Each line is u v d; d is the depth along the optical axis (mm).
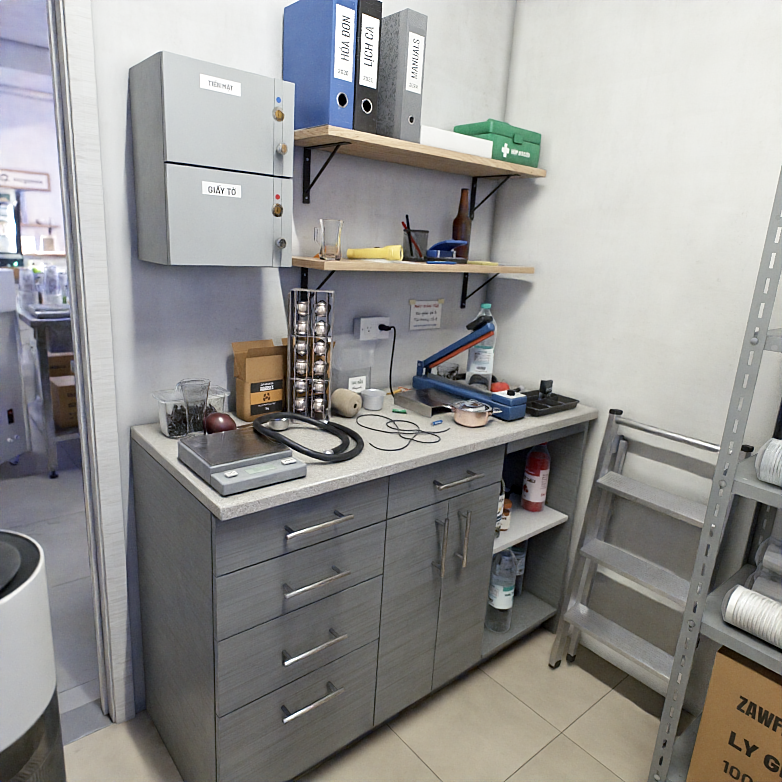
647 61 1682
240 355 1569
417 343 2069
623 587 1940
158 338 1475
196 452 1209
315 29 1380
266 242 1370
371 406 1736
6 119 6594
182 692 1400
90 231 1308
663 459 1784
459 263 1891
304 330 1527
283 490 1165
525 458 2146
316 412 1689
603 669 1978
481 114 2011
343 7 1336
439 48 1830
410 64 1490
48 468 3291
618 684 1914
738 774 1340
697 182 1616
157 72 1167
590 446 1974
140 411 1489
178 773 1506
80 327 1383
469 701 1803
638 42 1695
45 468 3289
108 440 1440
